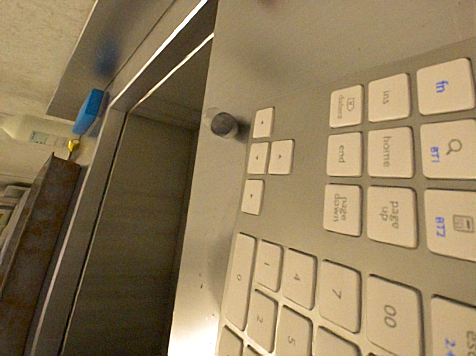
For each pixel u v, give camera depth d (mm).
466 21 102
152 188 617
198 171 215
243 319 121
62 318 456
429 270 76
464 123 80
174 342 166
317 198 114
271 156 144
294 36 181
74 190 592
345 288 91
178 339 164
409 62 102
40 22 566
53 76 741
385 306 80
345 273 93
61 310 459
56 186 574
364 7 143
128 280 529
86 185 545
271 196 136
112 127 614
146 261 558
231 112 208
